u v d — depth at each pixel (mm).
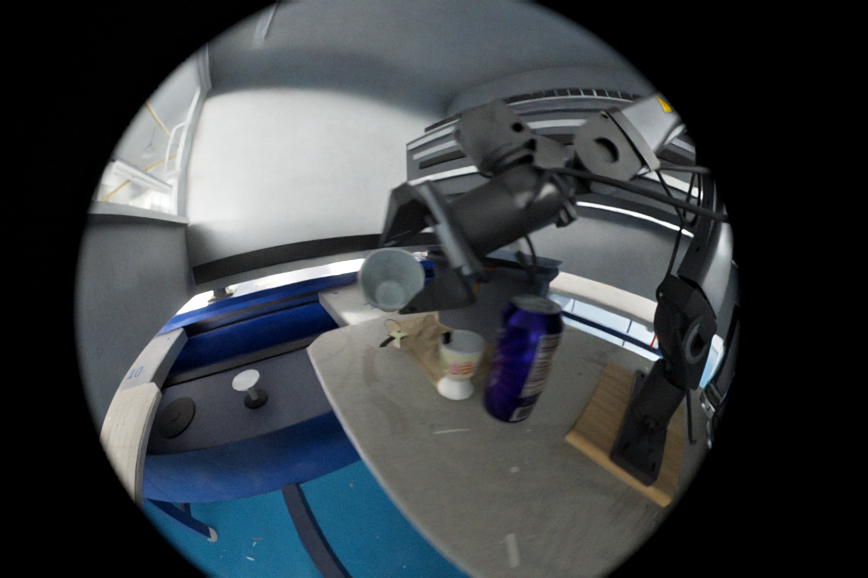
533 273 175
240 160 394
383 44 287
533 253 192
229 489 186
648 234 290
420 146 651
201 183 336
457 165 560
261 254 523
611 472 77
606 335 1789
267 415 261
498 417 170
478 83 522
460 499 106
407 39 261
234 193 430
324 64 337
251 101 297
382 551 403
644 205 181
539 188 117
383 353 300
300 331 714
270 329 640
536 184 122
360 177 670
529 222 141
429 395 219
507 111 109
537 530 64
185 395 239
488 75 441
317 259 686
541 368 138
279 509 500
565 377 218
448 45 283
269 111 364
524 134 112
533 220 139
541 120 289
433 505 104
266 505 494
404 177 773
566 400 181
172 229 271
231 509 378
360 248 722
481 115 123
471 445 154
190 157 259
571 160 124
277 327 655
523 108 295
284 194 538
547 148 103
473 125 130
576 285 674
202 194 354
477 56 323
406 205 183
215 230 431
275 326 649
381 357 291
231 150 356
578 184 130
